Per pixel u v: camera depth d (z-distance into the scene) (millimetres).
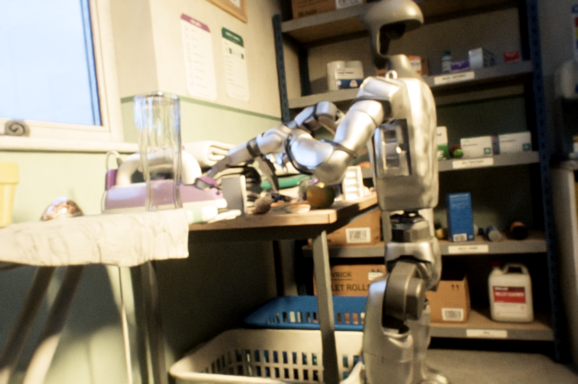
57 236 530
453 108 2572
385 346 980
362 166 2385
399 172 1007
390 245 1063
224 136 1920
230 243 1899
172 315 1510
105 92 1542
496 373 2049
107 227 604
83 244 556
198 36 1787
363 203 1400
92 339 1196
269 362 1661
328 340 1123
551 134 2406
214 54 1895
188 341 1580
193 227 1205
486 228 2350
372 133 931
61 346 1107
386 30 1078
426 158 1002
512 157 2106
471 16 2510
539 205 2433
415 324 1187
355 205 1305
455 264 2619
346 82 2566
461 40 2535
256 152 1066
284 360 1737
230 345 1694
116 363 1267
